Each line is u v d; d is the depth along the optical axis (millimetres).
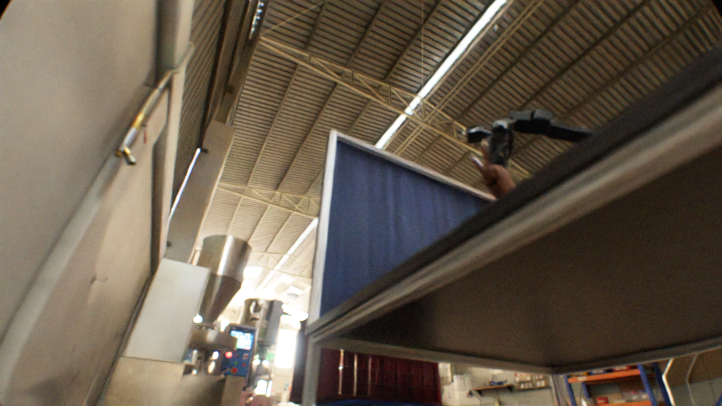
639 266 596
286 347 22647
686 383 3484
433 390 1477
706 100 289
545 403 4954
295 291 18121
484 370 6113
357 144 1656
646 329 954
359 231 1449
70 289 984
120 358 1344
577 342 1096
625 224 479
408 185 1750
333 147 1553
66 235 925
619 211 451
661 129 318
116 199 1153
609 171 362
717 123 279
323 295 1211
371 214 1537
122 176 1136
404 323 934
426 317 881
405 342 1131
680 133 302
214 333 1872
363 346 1124
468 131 960
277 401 2693
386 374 1391
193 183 3815
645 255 560
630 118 355
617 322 896
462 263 526
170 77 1313
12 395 754
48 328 902
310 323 1081
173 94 1398
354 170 1630
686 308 793
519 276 643
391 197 1641
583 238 515
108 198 1067
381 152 1707
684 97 298
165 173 1823
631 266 597
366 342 1129
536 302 768
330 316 936
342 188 1511
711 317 859
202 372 1850
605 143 357
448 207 1837
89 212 983
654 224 477
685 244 525
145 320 1595
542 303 773
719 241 515
